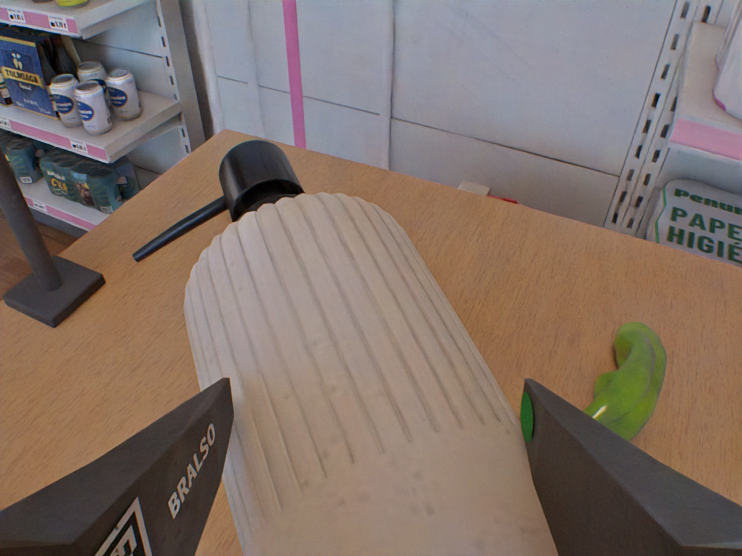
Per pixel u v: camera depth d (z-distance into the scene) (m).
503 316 0.463
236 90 1.340
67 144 1.338
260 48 1.233
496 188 1.181
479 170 1.173
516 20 0.952
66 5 1.115
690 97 0.621
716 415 0.394
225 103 1.382
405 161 1.245
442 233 0.541
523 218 0.560
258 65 1.264
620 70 0.924
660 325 0.458
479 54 1.020
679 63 0.873
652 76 0.906
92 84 1.264
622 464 0.087
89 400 0.398
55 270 0.456
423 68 1.088
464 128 1.129
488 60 1.019
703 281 0.497
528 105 1.037
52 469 0.358
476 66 1.037
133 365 0.422
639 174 1.034
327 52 1.163
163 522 0.091
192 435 0.101
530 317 0.463
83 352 0.430
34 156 1.611
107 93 1.380
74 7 1.126
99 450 0.369
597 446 0.093
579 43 0.928
